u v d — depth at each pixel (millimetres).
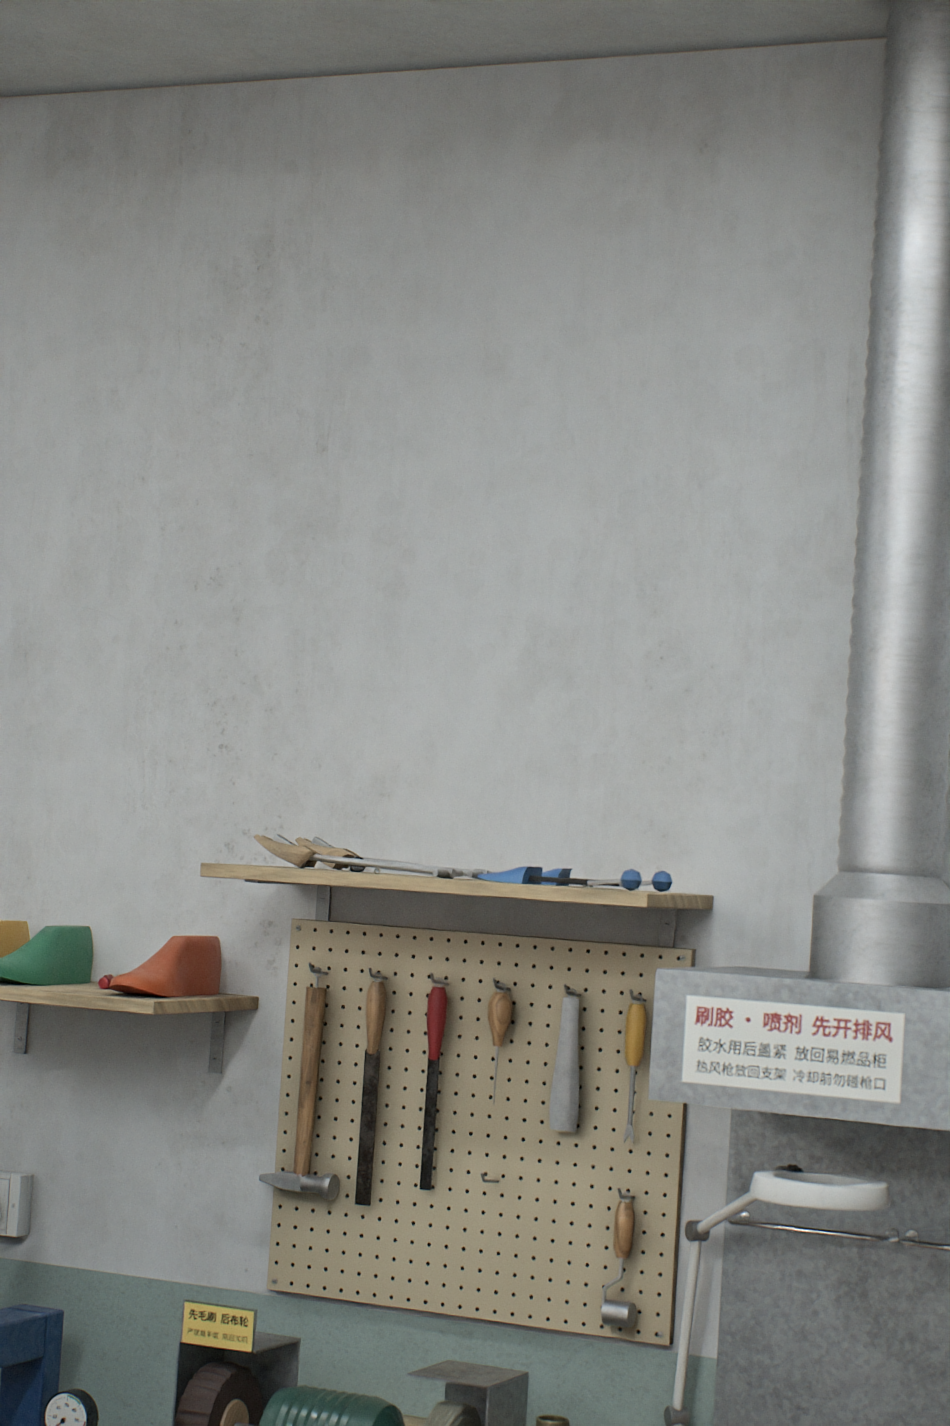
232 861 3837
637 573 3617
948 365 3271
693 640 3578
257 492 3862
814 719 3503
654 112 3654
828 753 3493
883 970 3203
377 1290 3679
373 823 3751
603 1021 3573
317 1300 3735
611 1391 3551
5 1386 3764
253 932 3815
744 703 3544
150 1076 3867
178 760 3884
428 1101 3636
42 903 3961
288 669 3822
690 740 3570
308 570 3820
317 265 3848
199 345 3918
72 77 3955
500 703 3685
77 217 4019
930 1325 3383
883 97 3335
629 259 3654
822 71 3561
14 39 3784
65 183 4031
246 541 3864
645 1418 3530
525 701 3671
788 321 3556
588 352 3669
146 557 3930
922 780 3244
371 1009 3669
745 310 3581
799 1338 3450
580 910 3617
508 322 3720
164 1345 3826
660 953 3548
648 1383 3531
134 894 3898
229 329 3900
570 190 3696
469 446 3731
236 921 3828
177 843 3876
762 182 3584
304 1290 3724
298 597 3824
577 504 3660
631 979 3561
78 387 3997
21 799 3988
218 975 3791
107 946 3911
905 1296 3398
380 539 3777
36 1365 3747
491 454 3717
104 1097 3895
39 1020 3949
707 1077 3210
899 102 3301
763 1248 3477
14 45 3813
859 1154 3434
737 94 3607
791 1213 3465
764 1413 3461
